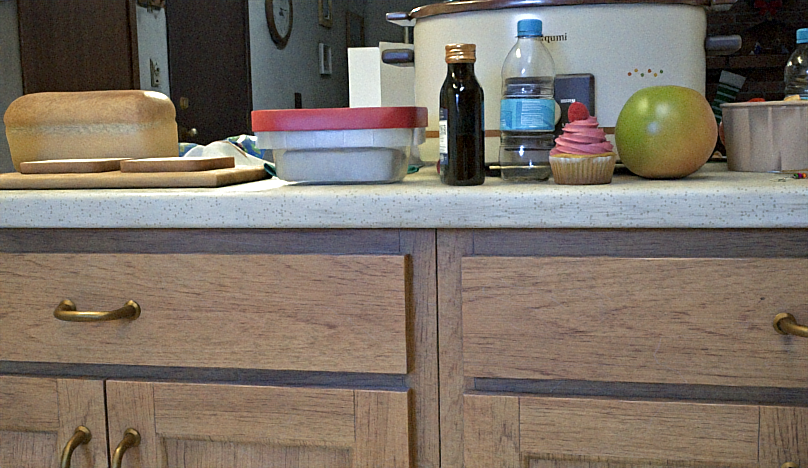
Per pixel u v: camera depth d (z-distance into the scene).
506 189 0.967
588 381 0.999
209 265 1.054
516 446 1.003
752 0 6.937
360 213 0.999
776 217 0.910
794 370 0.933
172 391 1.083
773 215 0.910
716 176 1.071
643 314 0.958
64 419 1.118
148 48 4.465
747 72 7.043
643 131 1.001
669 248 0.964
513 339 0.990
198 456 1.093
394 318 1.015
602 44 1.095
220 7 5.239
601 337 0.970
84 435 1.108
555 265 0.971
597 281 0.964
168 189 1.078
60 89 3.782
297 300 1.036
